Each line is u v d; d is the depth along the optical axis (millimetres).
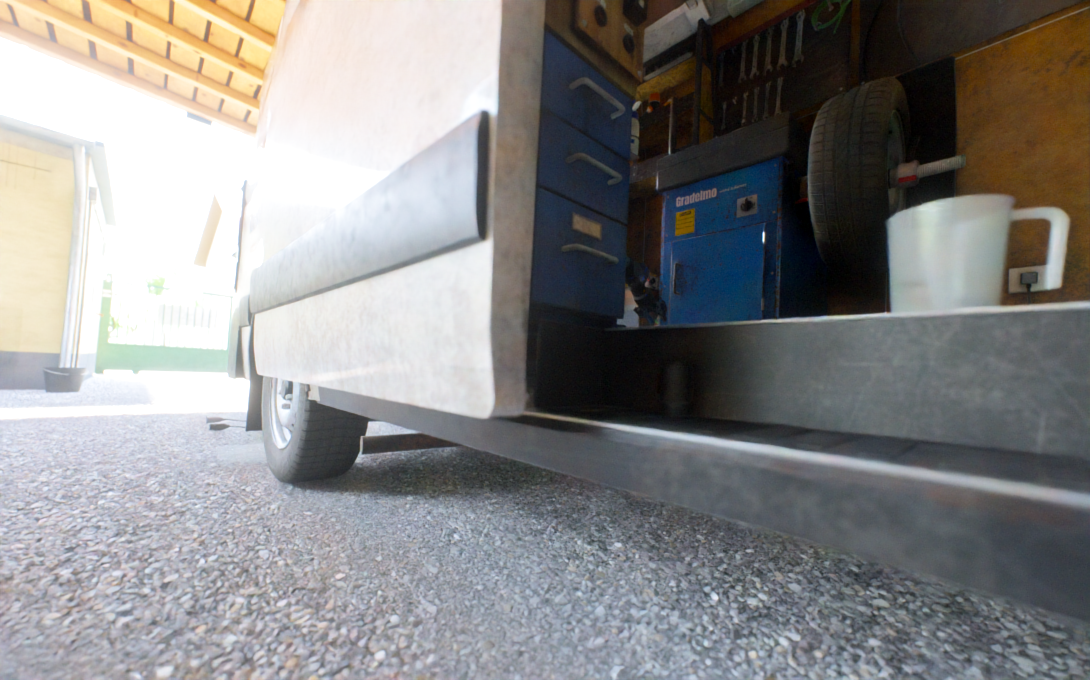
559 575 974
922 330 506
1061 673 744
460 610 807
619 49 905
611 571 999
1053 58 1540
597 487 1750
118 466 1721
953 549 272
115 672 633
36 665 652
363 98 774
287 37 1325
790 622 831
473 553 1058
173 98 4529
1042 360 443
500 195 474
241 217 2249
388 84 693
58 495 1361
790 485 335
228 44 3819
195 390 5415
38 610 778
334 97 904
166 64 4057
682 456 400
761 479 350
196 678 624
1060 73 1526
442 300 536
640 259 2692
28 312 4588
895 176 1428
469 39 516
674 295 1787
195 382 6950
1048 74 1544
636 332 793
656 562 1050
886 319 530
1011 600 258
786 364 607
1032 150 1550
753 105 2128
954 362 485
